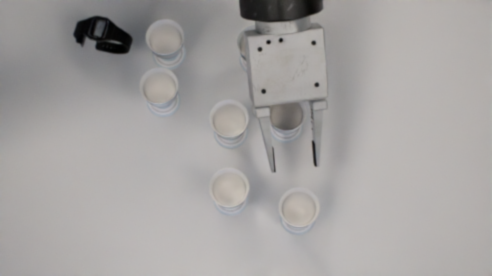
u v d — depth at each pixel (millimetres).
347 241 1297
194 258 1295
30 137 1348
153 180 1327
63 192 1324
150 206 1316
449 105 1348
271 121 1284
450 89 1355
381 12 1390
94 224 1311
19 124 1354
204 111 1353
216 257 1295
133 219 1312
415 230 1299
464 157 1327
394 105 1350
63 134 1348
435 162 1326
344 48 1376
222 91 1361
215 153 1336
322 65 1209
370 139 1337
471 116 1343
